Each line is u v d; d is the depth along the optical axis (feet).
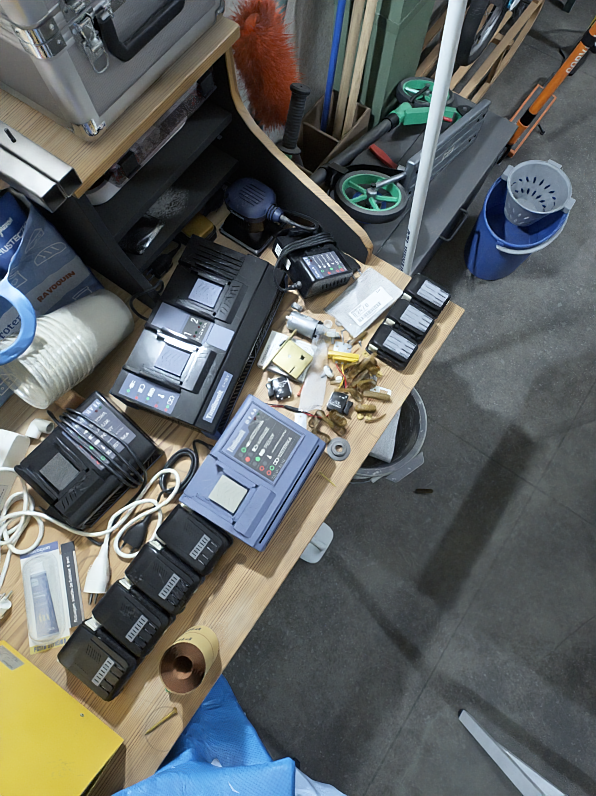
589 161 6.367
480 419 5.361
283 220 2.877
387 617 4.781
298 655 4.685
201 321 2.720
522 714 4.536
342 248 3.137
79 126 1.919
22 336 2.239
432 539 4.993
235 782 2.269
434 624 4.762
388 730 4.502
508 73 6.808
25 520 2.634
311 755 4.446
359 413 2.833
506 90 6.719
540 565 4.917
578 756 4.438
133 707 2.414
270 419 2.554
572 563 4.922
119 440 2.545
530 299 5.786
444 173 4.882
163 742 2.371
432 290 2.942
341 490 2.721
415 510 5.078
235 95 2.572
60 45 1.635
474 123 4.577
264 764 2.351
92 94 1.865
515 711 4.544
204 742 2.627
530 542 4.982
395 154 4.952
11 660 2.352
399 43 4.450
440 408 5.398
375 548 4.969
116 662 2.290
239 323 2.708
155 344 2.682
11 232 2.317
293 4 3.913
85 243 2.650
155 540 2.574
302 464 2.532
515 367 5.536
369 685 4.609
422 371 2.925
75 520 2.478
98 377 2.919
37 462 2.551
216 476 2.502
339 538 4.999
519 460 5.228
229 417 2.802
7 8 1.500
